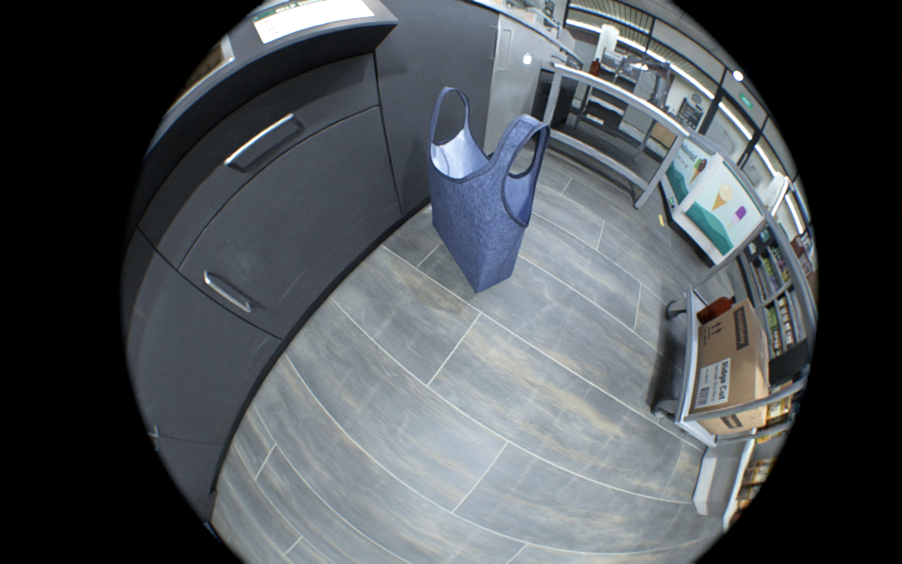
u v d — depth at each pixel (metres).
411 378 0.593
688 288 0.591
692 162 0.790
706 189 0.678
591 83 0.701
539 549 0.301
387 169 0.562
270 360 0.522
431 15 0.220
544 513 0.385
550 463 0.478
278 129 0.215
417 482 0.438
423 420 0.535
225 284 0.259
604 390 0.589
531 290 0.762
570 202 1.057
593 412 0.554
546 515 0.380
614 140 2.080
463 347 0.650
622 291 0.790
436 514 0.385
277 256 0.384
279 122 0.191
